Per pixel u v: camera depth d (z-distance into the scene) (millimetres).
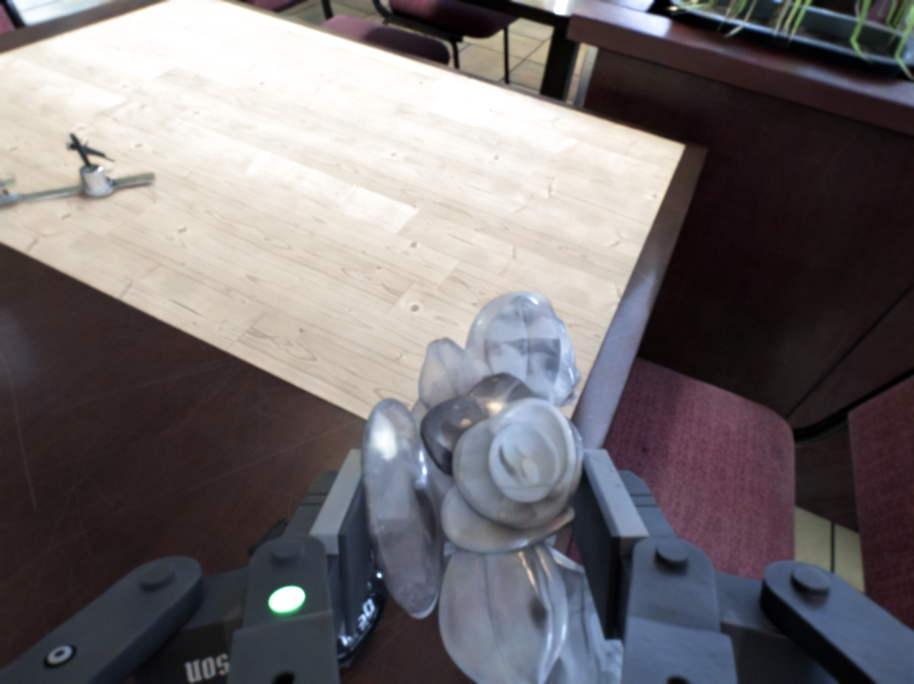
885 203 764
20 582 316
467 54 2815
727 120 784
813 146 758
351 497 110
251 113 697
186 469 372
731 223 876
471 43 2921
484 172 661
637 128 783
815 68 709
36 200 538
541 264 556
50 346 427
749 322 974
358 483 115
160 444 382
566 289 534
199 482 367
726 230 886
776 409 1070
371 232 562
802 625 76
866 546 627
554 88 1758
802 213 820
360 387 431
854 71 716
